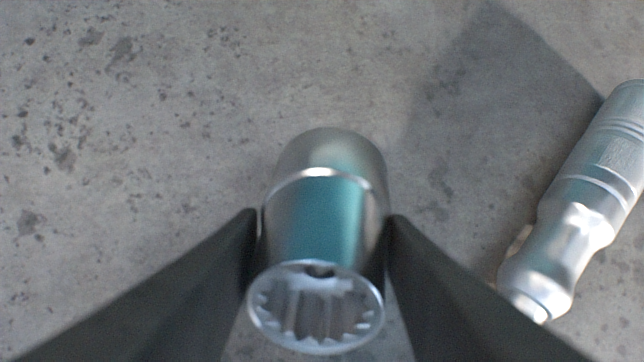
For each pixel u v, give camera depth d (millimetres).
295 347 85
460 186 166
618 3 196
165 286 52
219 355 67
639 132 151
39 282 140
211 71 163
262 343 145
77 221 146
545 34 187
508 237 164
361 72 171
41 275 141
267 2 173
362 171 94
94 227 146
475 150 170
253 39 168
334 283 91
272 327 83
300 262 72
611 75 187
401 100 171
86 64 158
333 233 77
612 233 143
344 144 101
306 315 90
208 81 162
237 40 167
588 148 156
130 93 157
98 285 142
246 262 88
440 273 61
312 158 95
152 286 52
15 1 159
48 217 145
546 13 189
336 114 166
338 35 173
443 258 68
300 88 166
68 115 153
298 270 74
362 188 91
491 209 166
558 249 141
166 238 148
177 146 156
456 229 162
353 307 88
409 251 78
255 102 163
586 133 164
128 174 151
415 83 173
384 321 152
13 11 158
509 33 184
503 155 172
